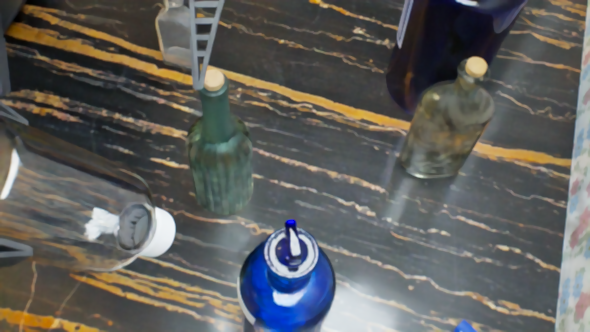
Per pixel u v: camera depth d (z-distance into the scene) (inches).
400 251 25.85
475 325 24.63
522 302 25.19
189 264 24.98
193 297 24.38
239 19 30.95
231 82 29.18
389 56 30.52
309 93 29.19
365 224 26.31
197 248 25.32
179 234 25.54
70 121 27.63
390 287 25.11
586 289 22.94
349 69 29.99
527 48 31.34
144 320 23.84
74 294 24.12
